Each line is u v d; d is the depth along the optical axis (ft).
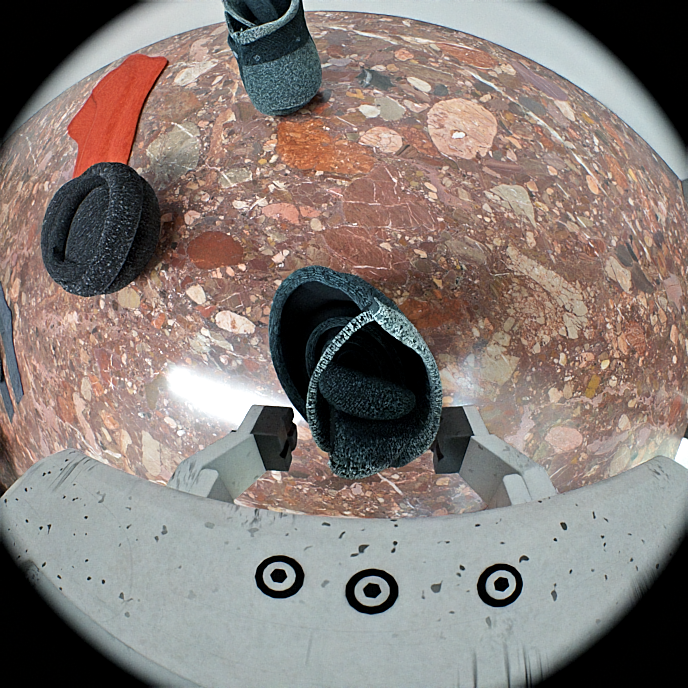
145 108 0.552
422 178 0.520
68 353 0.636
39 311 0.645
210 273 0.571
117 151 0.543
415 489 0.572
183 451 0.613
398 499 0.577
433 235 0.529
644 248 0.465
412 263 0.537
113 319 0.605
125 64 0.520
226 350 0.581
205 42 0.516
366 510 0.585
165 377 0.600
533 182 0.495
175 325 0.588
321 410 0.250
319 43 0.498
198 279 0.575
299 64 0.352
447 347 0.544
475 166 0.506
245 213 0.555
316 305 0.324
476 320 0.535
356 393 0.215
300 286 0.251
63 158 0.595
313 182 0.539
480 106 0.486
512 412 0.542
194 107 0.542
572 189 0.483
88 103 0.541
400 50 0.484
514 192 0.503
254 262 0.562
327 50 0.500
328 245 0.547
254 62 0.315
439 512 0.573
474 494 0.563
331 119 0.522
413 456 0.256
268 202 0.549
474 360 0.541
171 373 0.598
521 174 0.496
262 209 0.552
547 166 0.485
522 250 0.514
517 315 0.526
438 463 0.256
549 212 0.498
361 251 0.543
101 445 0.648
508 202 0.507
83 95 0.568
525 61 0.441
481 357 0.540
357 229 0.540
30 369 0.677
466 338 0.540
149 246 0.494
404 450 0.271
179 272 0.577
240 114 0.536
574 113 0.448
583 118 0.445
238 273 0.566
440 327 0.542
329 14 0.479
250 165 0.546
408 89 0.498
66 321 0.628
